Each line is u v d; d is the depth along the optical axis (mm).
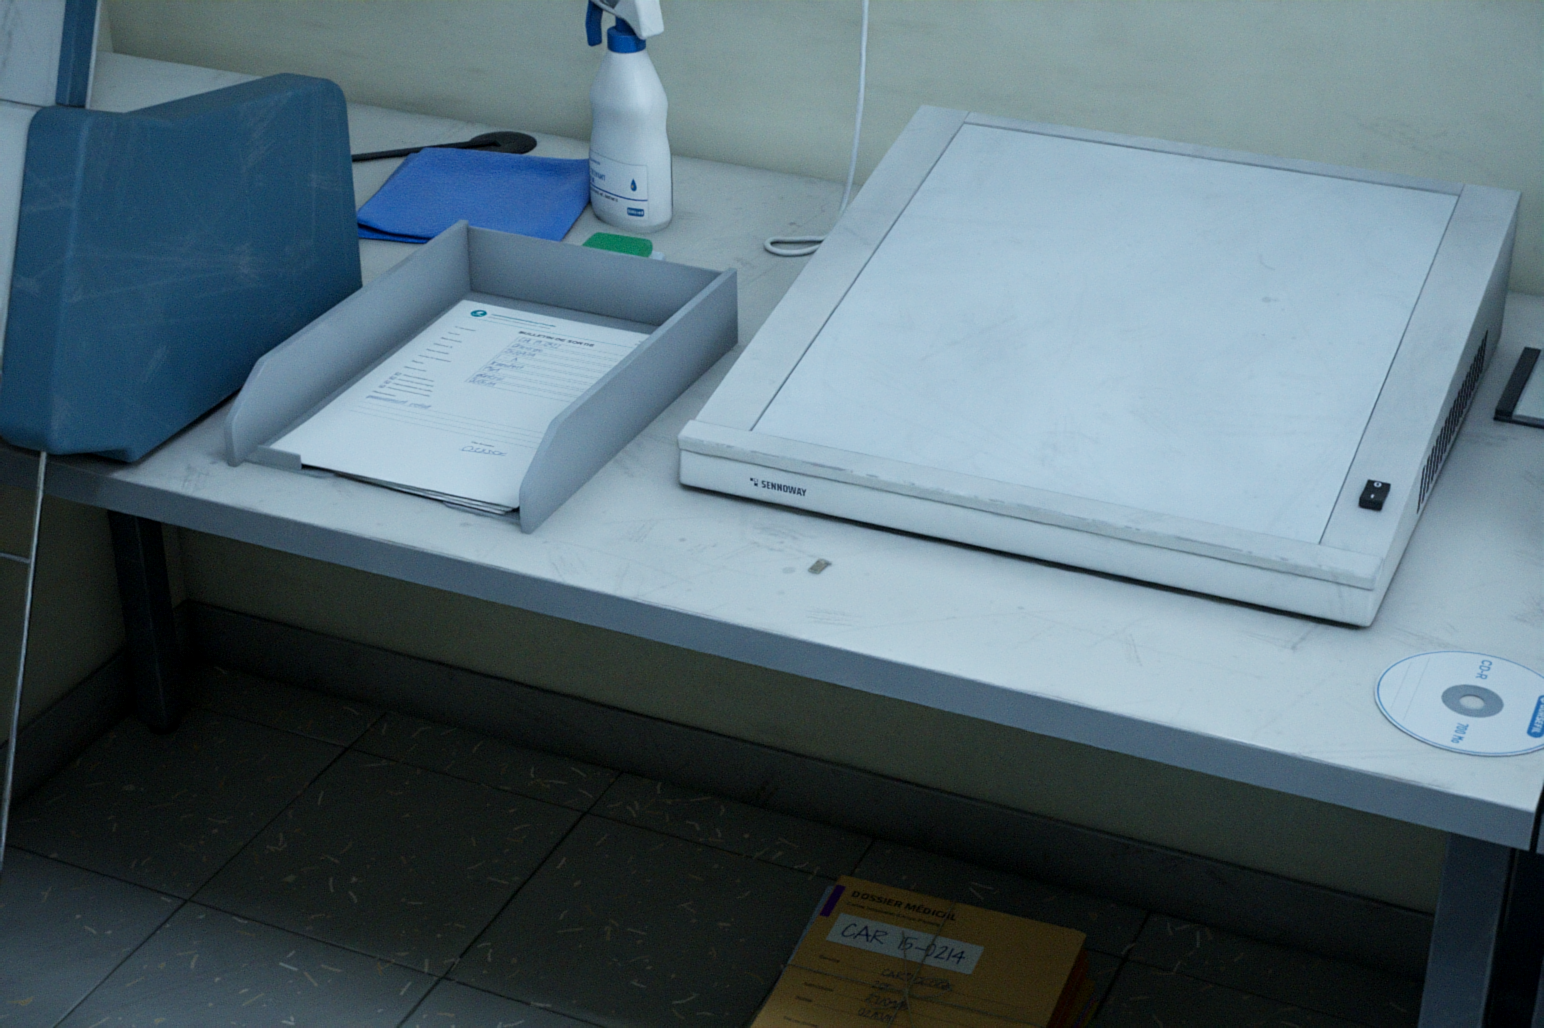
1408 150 2137
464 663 2857
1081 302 1917
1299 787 1552
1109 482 1747
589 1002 2477
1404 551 1758
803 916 2593
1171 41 2182
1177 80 2196
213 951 2549
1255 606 1695
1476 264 1910
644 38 2177
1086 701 1595
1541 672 1622
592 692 2795
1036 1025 2207
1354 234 1957
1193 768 1578
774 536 1781
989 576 1731
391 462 1863
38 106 1834
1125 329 1885
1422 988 2489
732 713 2724
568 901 2617
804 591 1715
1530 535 1776
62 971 2523
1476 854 1604
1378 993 2483
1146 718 1579
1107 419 1802
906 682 1642
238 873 2661
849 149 2360
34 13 1828
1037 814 2609
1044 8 2218
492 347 2035
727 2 2346
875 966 2280
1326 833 2475
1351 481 1724
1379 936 2490
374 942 2560
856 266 1977
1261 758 1554
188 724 2907
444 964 2529
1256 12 2140
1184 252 1957
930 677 1632
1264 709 1586
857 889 2377
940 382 1853
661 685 2749
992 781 2618
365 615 2888
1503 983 2274
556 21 2432
